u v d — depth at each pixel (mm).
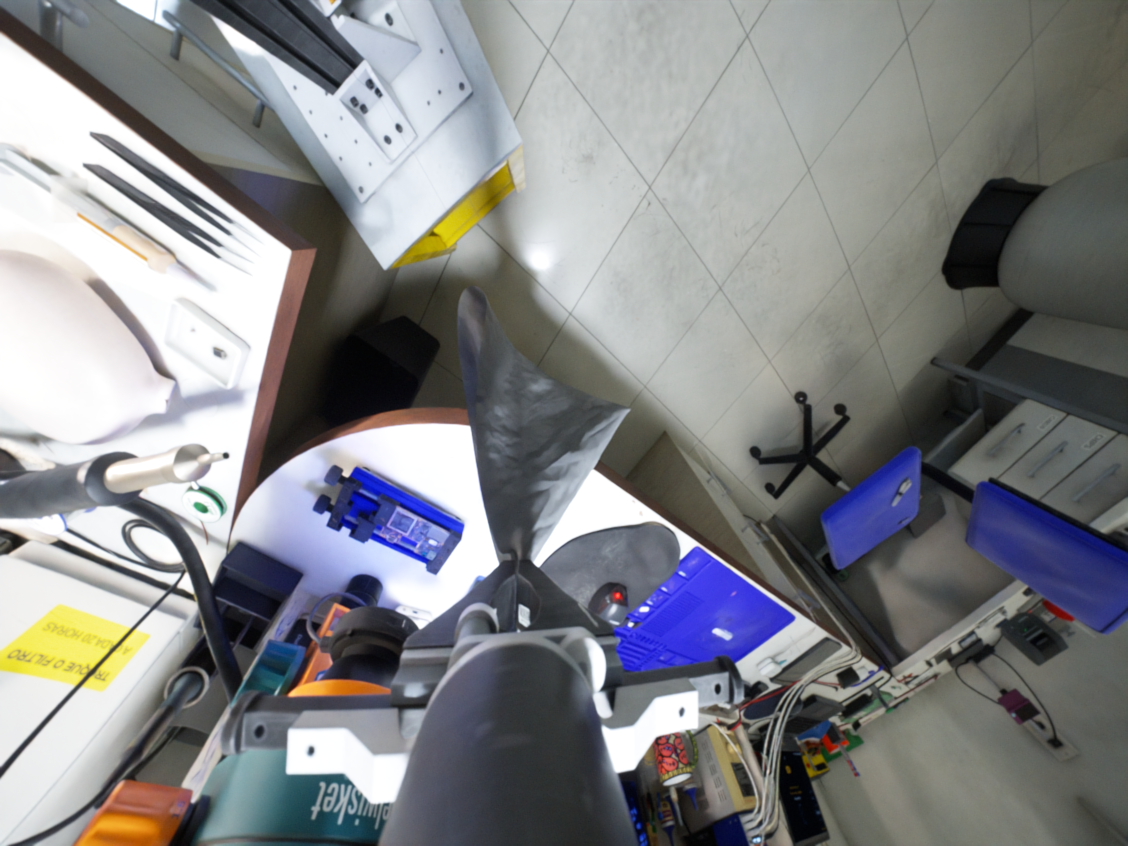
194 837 111
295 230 397
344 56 294
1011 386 1073
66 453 238
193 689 255
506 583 147
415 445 289
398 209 435
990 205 982
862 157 914
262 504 294
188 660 271
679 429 1301
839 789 1290
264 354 232
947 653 1004
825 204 967
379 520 292
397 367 1005
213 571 326
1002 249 957
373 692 174
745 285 1056
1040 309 904
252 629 365
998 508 751
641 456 1338
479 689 60
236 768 128
